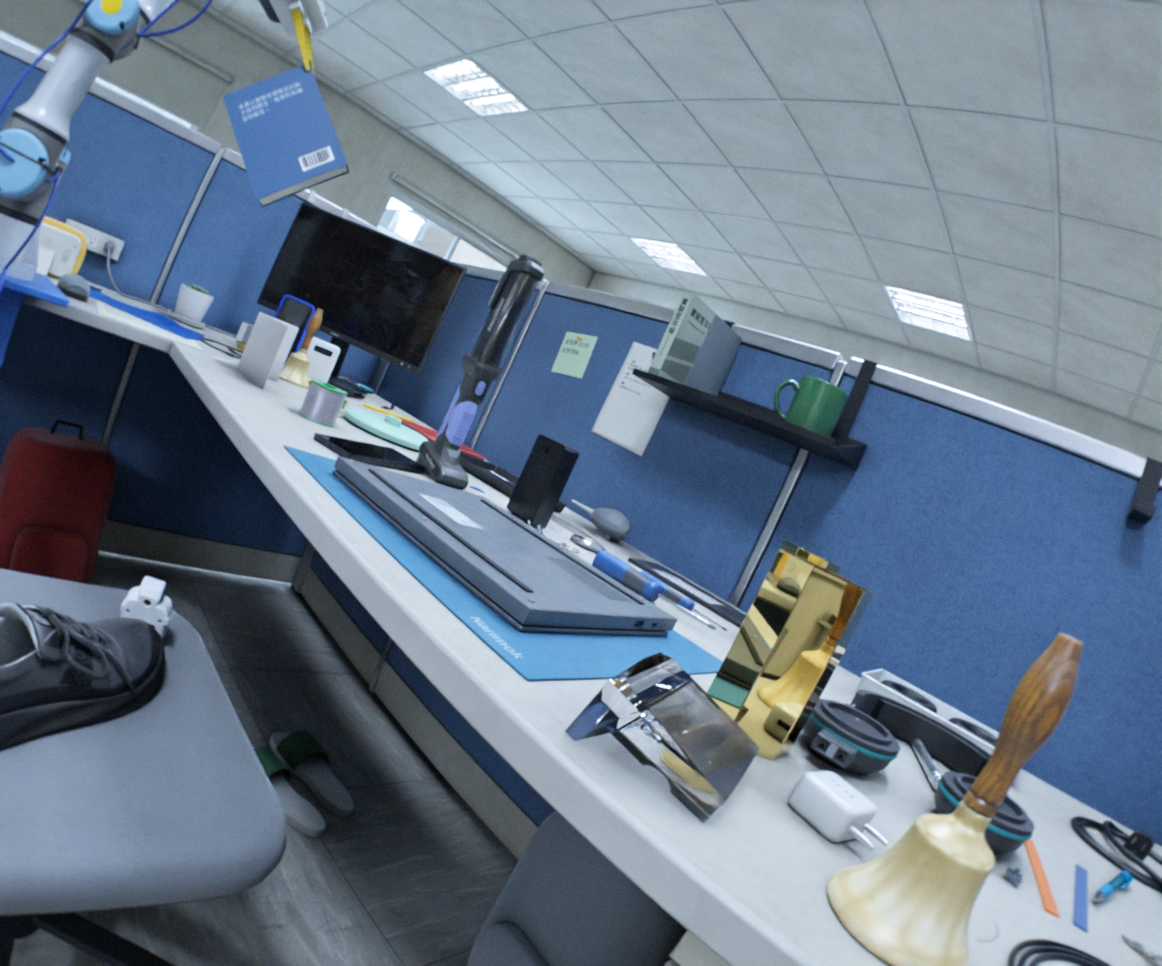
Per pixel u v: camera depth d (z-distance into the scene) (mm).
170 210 1367
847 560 947
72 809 372
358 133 4757
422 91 3966
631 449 1265
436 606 423
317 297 1540
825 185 3045
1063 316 2896
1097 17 1199
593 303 1430
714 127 3003
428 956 875
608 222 5276
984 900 288
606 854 264
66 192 1169
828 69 2133
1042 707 220
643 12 2285
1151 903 341
